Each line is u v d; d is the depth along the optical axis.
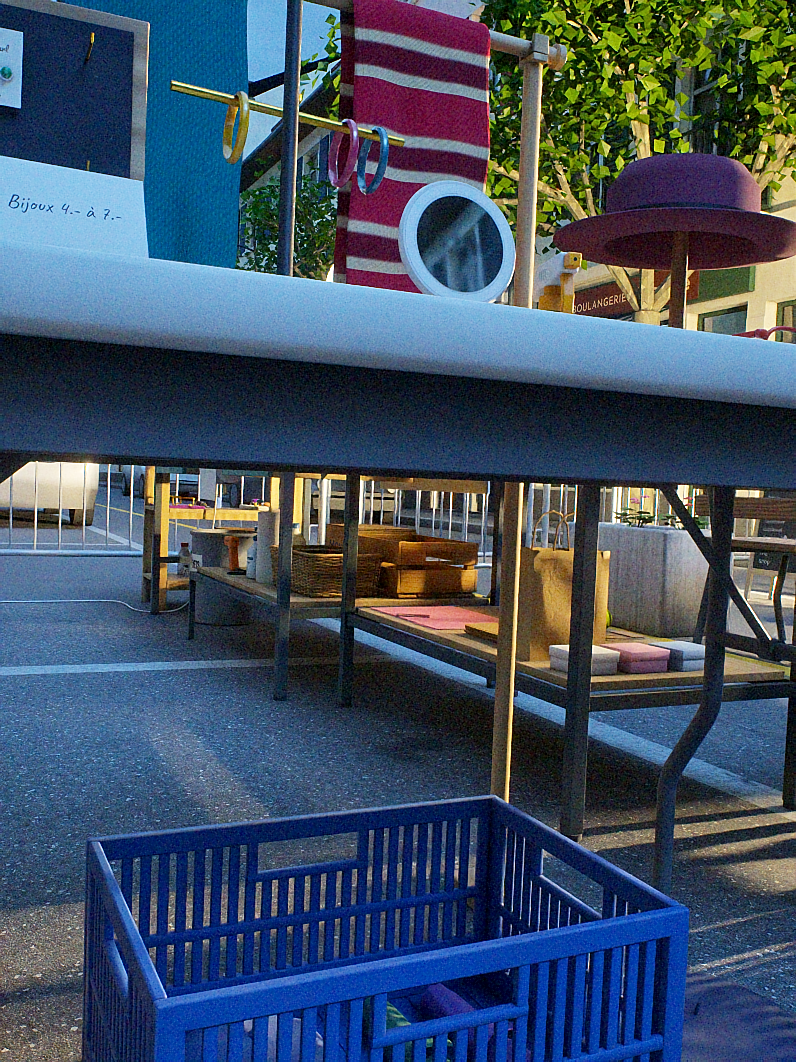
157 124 1.136
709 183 1.168
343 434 0.611
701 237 1.337
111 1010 0.874
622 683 1.791
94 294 0.505
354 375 0.612
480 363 0.604
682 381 0.668
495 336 0.605
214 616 4.058
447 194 1.162
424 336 0.585
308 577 2.849
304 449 0.601
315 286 0.556
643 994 0.878
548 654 1.964
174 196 1.152
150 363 0.560
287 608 2.715
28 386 0.533
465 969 0.794
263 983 0.728
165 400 0.564
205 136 1.156
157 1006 0.691
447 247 1.155
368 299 0.569
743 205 1.186
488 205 1.184
